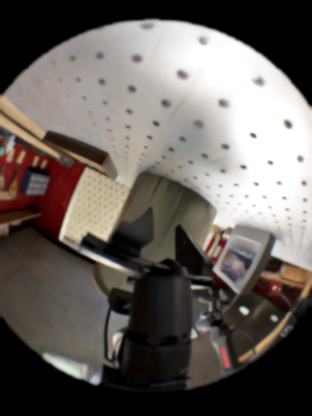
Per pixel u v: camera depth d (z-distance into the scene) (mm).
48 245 1109
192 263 126
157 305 62
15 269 397
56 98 55
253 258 161
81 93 53
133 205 233
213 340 163
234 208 165
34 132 368
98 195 721
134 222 90
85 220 714
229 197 140
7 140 249
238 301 1581
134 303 71
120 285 202
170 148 111
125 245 90
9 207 583
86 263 1336
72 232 696
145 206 216
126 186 757
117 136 126
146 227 96
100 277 231
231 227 326
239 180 90
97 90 50
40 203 1158
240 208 149
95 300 825
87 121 105
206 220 217
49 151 620
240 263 189
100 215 735
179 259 146
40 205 1160
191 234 207
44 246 1031
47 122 125
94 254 76
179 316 55
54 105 69
